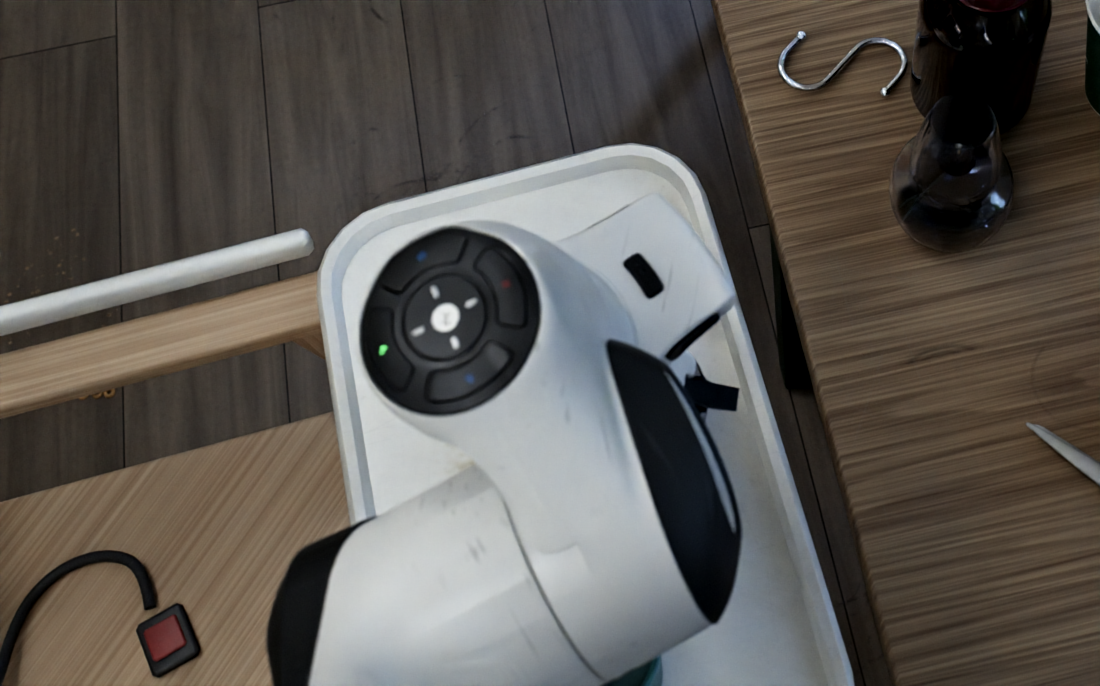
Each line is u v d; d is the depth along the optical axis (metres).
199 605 1.149
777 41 1.154
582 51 2.042
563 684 0.596
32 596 1.148
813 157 1.102
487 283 0.589
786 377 1.755
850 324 1.035
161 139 1.995
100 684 1.123
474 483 0.616
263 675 1.122
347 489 0.981
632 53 2.037
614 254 0.734
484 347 0.580
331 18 2.084
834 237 1.068
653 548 0.586
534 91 2.012
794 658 0.928
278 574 1.159
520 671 0.587
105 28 2.090
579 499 0.585
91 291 1.061
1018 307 1.036
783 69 1.134
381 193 1.942
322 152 1.976
